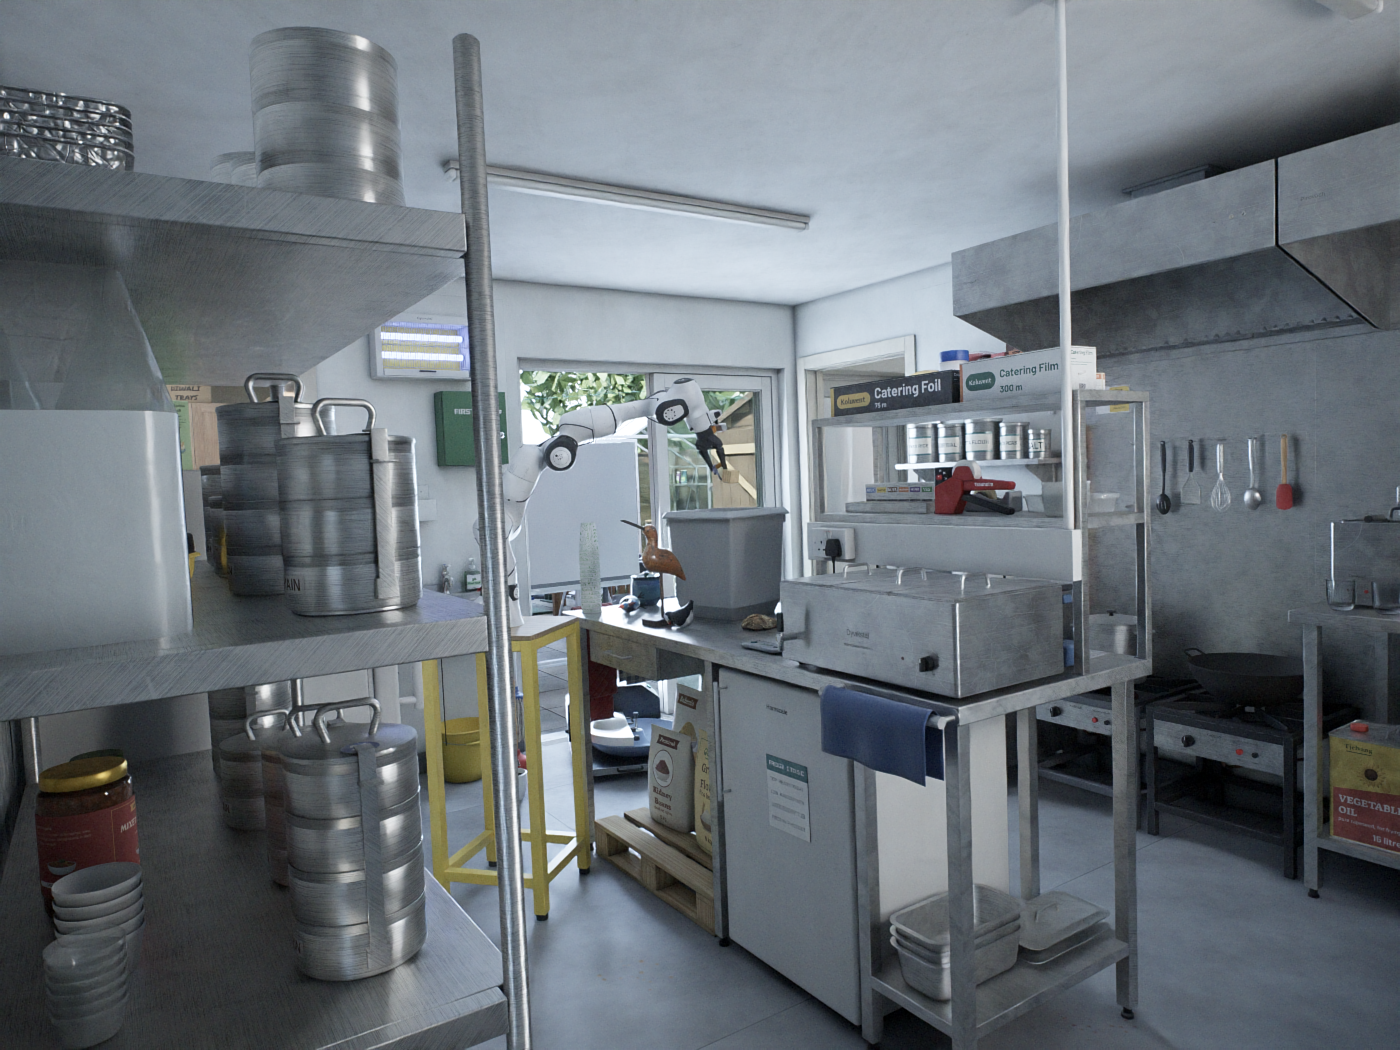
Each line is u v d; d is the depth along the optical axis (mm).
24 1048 802
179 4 1930
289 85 798
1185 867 3113
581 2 1987
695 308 5304
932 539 2386
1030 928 2275
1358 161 2468
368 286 933
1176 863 3146
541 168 3026
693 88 2450
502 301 4658
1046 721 4054
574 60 2260
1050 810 3671
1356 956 2523
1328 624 2746
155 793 1482
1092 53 2337
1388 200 2417
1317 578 3339
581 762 3221
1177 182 3374
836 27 2145
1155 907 2844
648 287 4976
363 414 4295
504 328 4668
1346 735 2807
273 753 1095
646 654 2917
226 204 706
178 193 689
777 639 2268
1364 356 3171
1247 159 3225
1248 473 3515
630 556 6327
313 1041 795
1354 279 2915
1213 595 3656
